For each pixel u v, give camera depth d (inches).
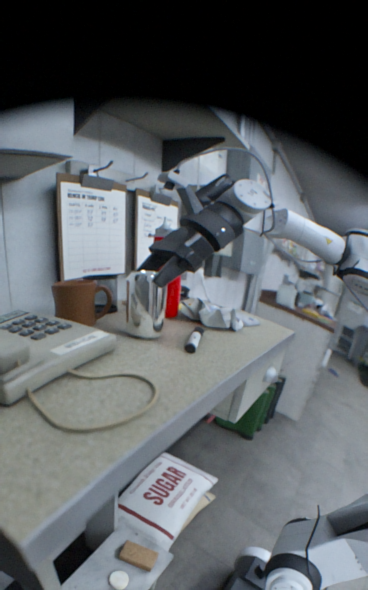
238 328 19.73
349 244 8.08
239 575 38.33
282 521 53.44
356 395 101.91
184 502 46.20
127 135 8.59
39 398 12.00
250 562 38.99
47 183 10.72
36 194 11.20
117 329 18.37
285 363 66.53
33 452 9.78
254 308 54.30
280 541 23.05
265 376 23.70
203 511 54.66
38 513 8.22
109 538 39.26
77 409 11.36
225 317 19.12
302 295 68.09
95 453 9.71
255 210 8.30
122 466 9.72
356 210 31.76
